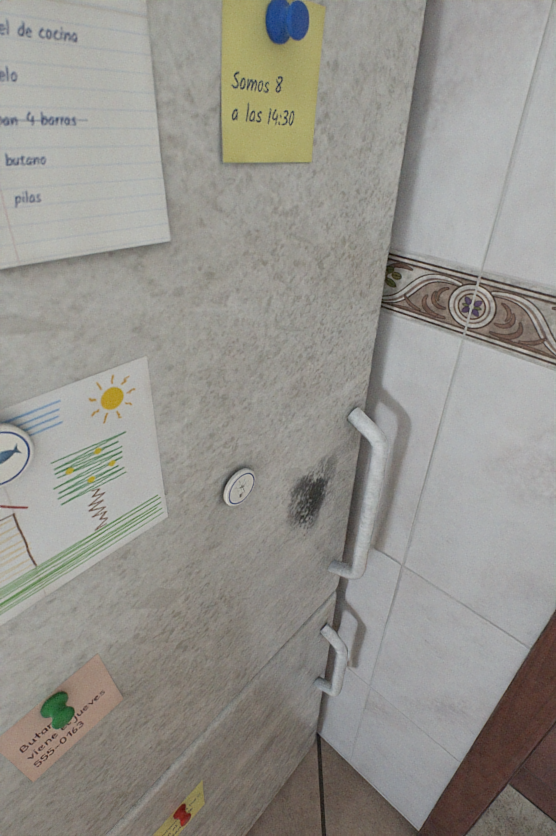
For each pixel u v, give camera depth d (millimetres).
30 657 354
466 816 929
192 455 398
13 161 217
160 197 276
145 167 263
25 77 208
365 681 1001
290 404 479
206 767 718
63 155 231
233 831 984
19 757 390
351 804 1168
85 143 236
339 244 431
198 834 821
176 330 331
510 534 600
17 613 323
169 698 542
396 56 385
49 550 324
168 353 334
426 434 623
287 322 421
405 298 560
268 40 291
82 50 220
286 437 500
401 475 683
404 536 733
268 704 816
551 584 590
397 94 406
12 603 317
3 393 259
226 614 562
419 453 644
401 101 414
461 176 463
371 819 1146
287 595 680
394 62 386
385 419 659
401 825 1138
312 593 754
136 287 293
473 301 507
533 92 398
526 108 406
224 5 262
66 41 214
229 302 358
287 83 315
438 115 454
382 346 611
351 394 572
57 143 227
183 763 648
